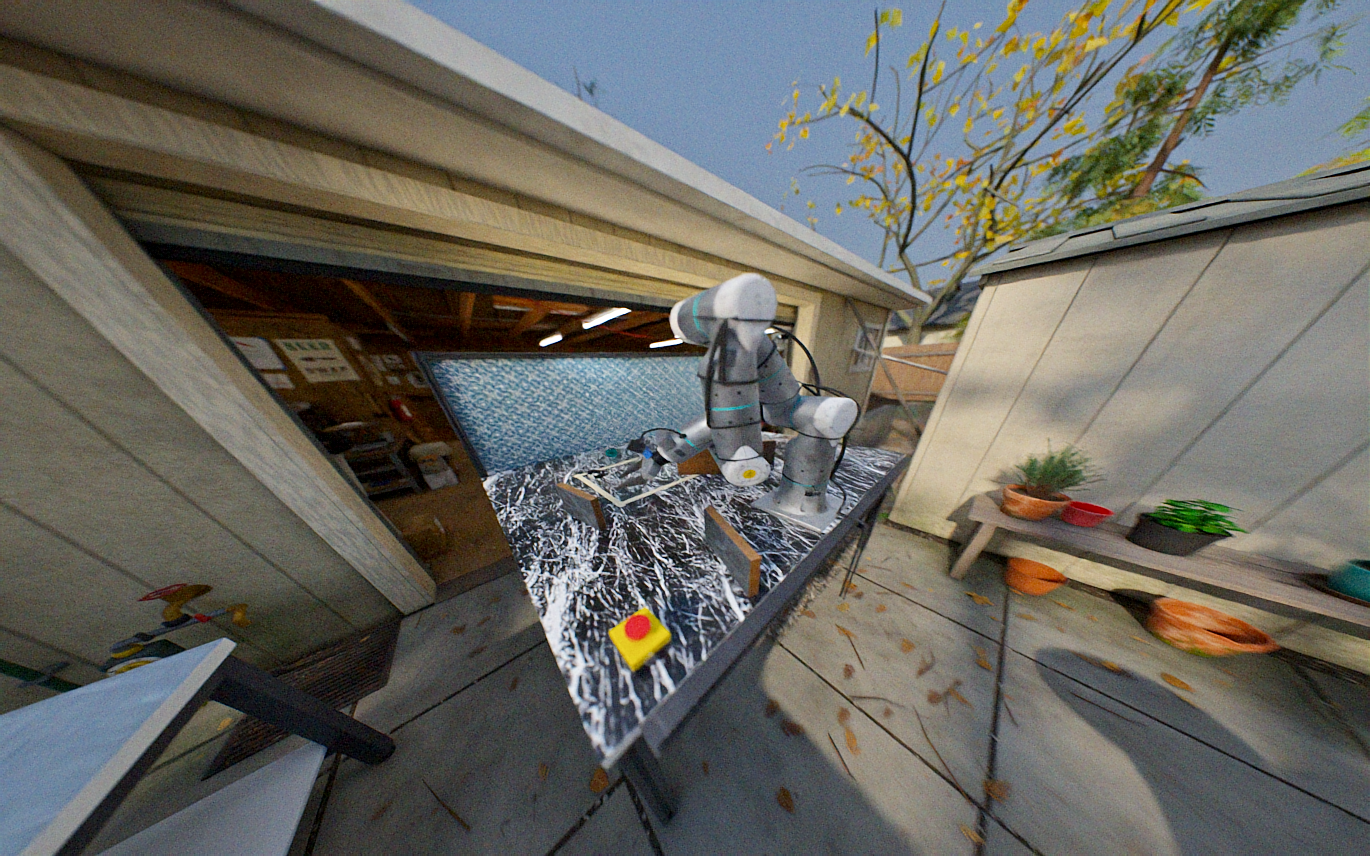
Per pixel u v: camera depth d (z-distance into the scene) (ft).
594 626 1.480
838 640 3.295
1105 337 3.078
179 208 2.348
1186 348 2.767
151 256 2.305
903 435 11.901
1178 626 2.938
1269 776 2.102
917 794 2.104
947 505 4.826
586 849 1.933
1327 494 2.538
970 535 4.353
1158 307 2.794
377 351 13.278
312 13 1.626
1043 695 2.673
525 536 2.346
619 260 4.235
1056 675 2.832
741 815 2.046
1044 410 3.604
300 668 3.259
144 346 2.144
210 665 1.568
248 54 1.758
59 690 2.357
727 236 4.527
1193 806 1.989
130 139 1.877
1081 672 2.849
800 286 7.319
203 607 2.807
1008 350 3.640
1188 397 2.854
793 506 2.421
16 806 1.027
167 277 2.372
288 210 2.667
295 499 2.911
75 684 2.413
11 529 2.093
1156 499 3.227
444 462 8.722
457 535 5.915
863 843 1.902
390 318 8.158
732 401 1.485
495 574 4.672
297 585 3.188
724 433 1.641
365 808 2.170
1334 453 2.455
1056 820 1.958
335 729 2.107
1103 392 3.221
